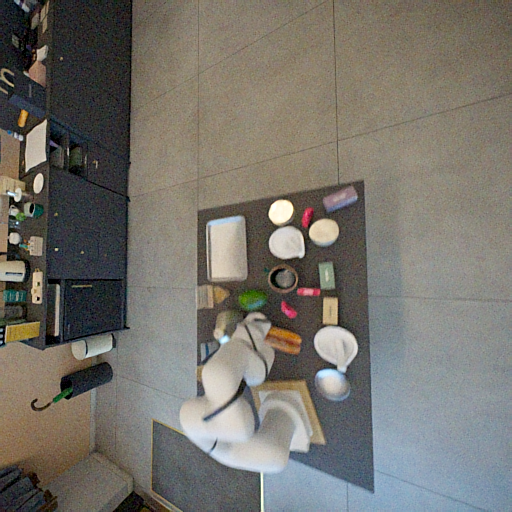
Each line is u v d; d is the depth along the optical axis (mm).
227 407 481
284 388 793
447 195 1122
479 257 1056
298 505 1419
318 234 726
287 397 759
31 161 1823
